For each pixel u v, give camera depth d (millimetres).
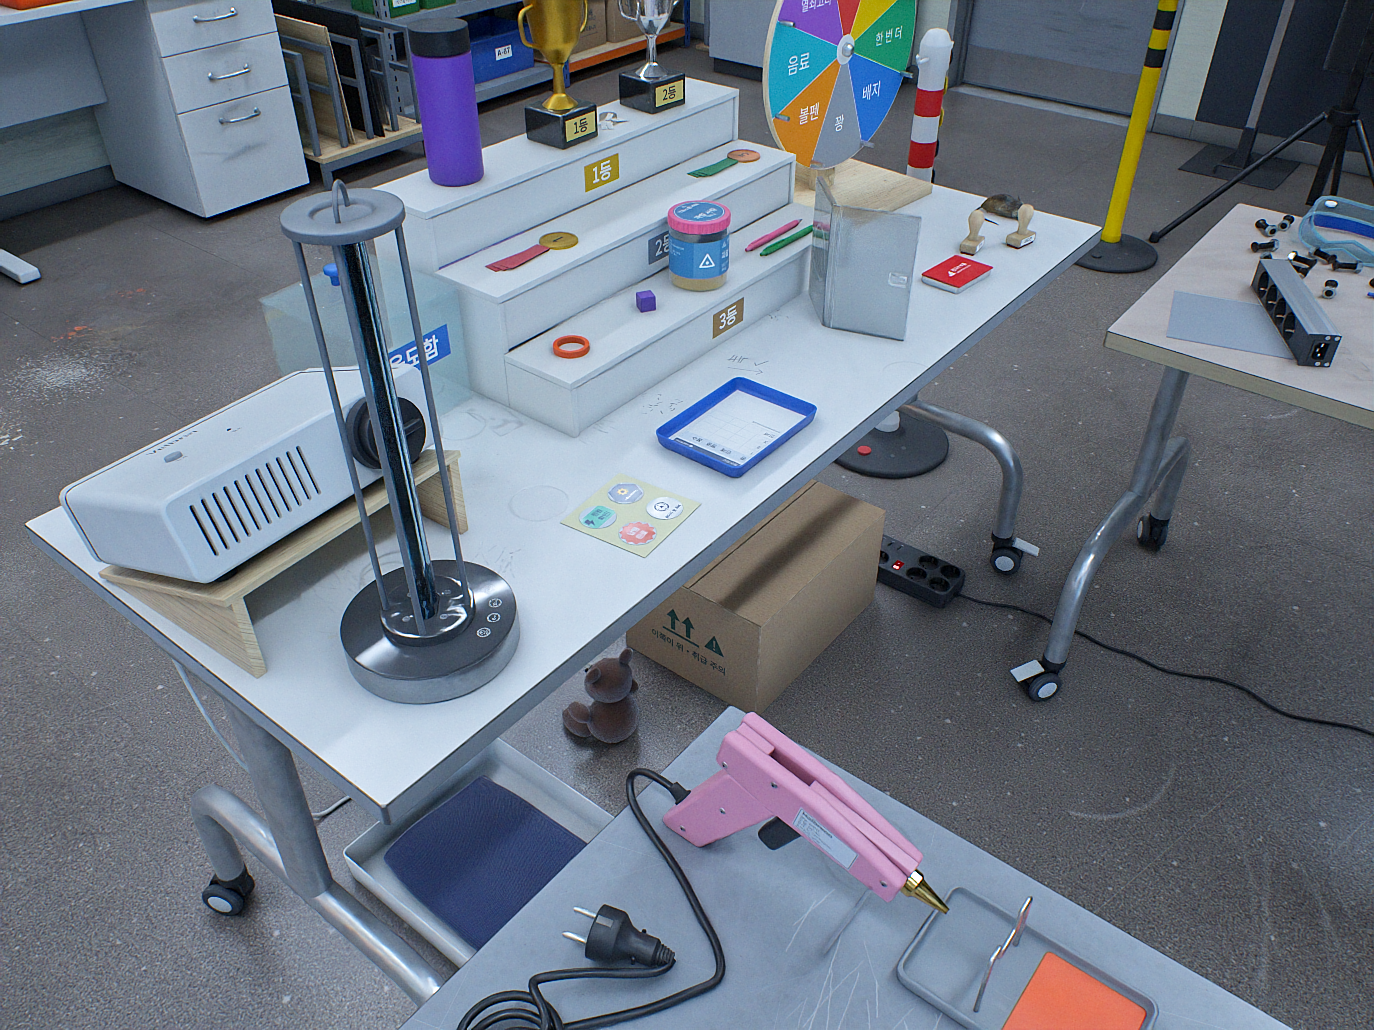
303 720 950
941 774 1809
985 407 2724
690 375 1423
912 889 683
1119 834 1715
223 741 1529
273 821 1224
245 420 1069
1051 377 2842
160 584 1006
